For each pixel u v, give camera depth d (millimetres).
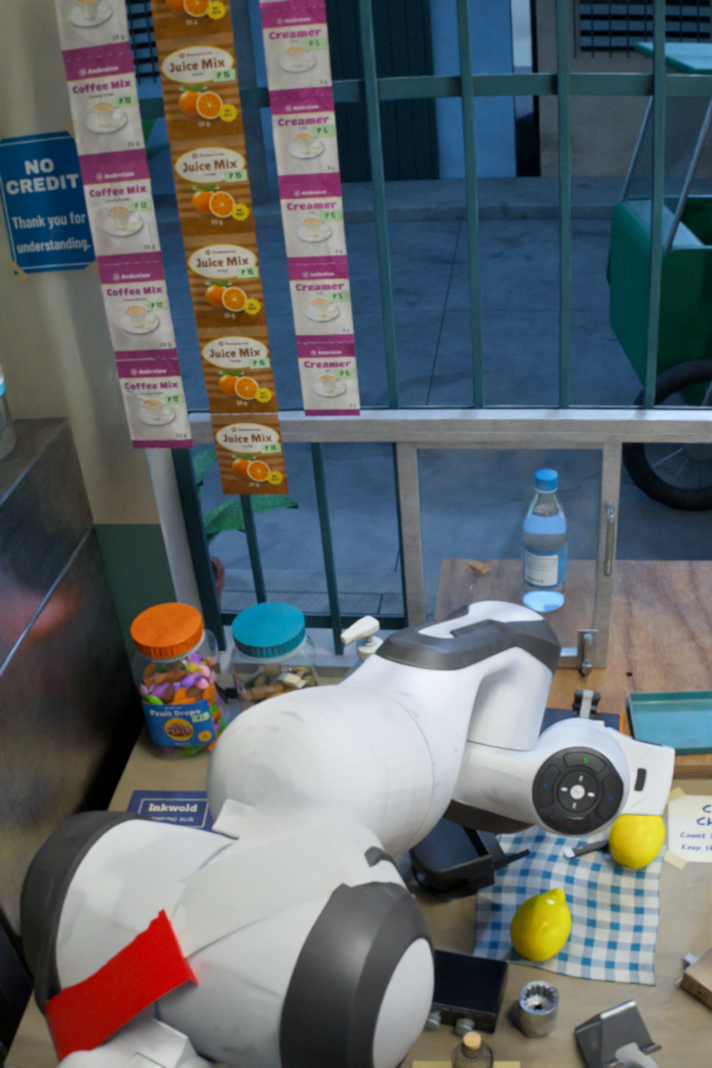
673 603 1469
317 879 453
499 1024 953
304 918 436
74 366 1176
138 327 1050
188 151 943
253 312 1028
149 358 1073
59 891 466
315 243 978
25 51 975
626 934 1029
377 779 524
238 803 506
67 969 454
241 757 513
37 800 1107
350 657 1424
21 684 1078
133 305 1037
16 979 1028
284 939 428
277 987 417
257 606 1277
